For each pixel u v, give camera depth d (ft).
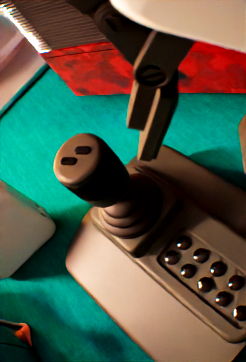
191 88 1.043
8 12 0.958
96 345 0.882
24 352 0.884
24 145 1.350
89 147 0.640
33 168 1.271
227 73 0.929
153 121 0.432
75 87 1.231
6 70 1.611
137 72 0.382
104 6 0.335
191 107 1.087
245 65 0.876
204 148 1.005
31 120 1.399
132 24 0.351
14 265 1.069
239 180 0.917
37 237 1.052
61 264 1.042
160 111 0.417
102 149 0.636
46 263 1.066
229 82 0.960
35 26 1.001
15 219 0.961
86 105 1.294
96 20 0.350
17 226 0.980
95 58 1.048
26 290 1.054
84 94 1.257
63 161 0.651
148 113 0.460
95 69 1.100
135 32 0.359
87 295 0.960
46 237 1.074
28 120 1.408
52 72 1.484
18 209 0.947
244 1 0.247
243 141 0.540
